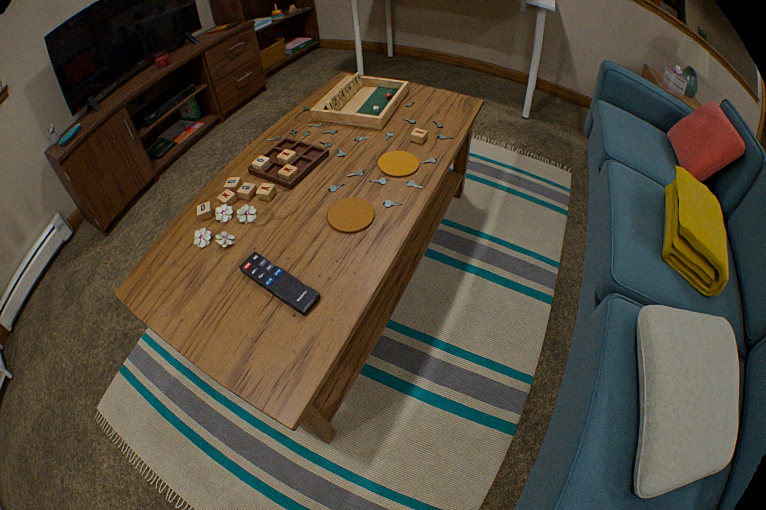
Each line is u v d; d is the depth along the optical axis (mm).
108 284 1261
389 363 1013
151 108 1505
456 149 885
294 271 690
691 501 279
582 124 1737
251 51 1799
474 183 1423
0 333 1044
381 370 1002
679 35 926
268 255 717
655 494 299
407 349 1034
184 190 1559
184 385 993
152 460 835
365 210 760
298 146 919
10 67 614
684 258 559
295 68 2309
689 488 307
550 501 421
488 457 821
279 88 2109
